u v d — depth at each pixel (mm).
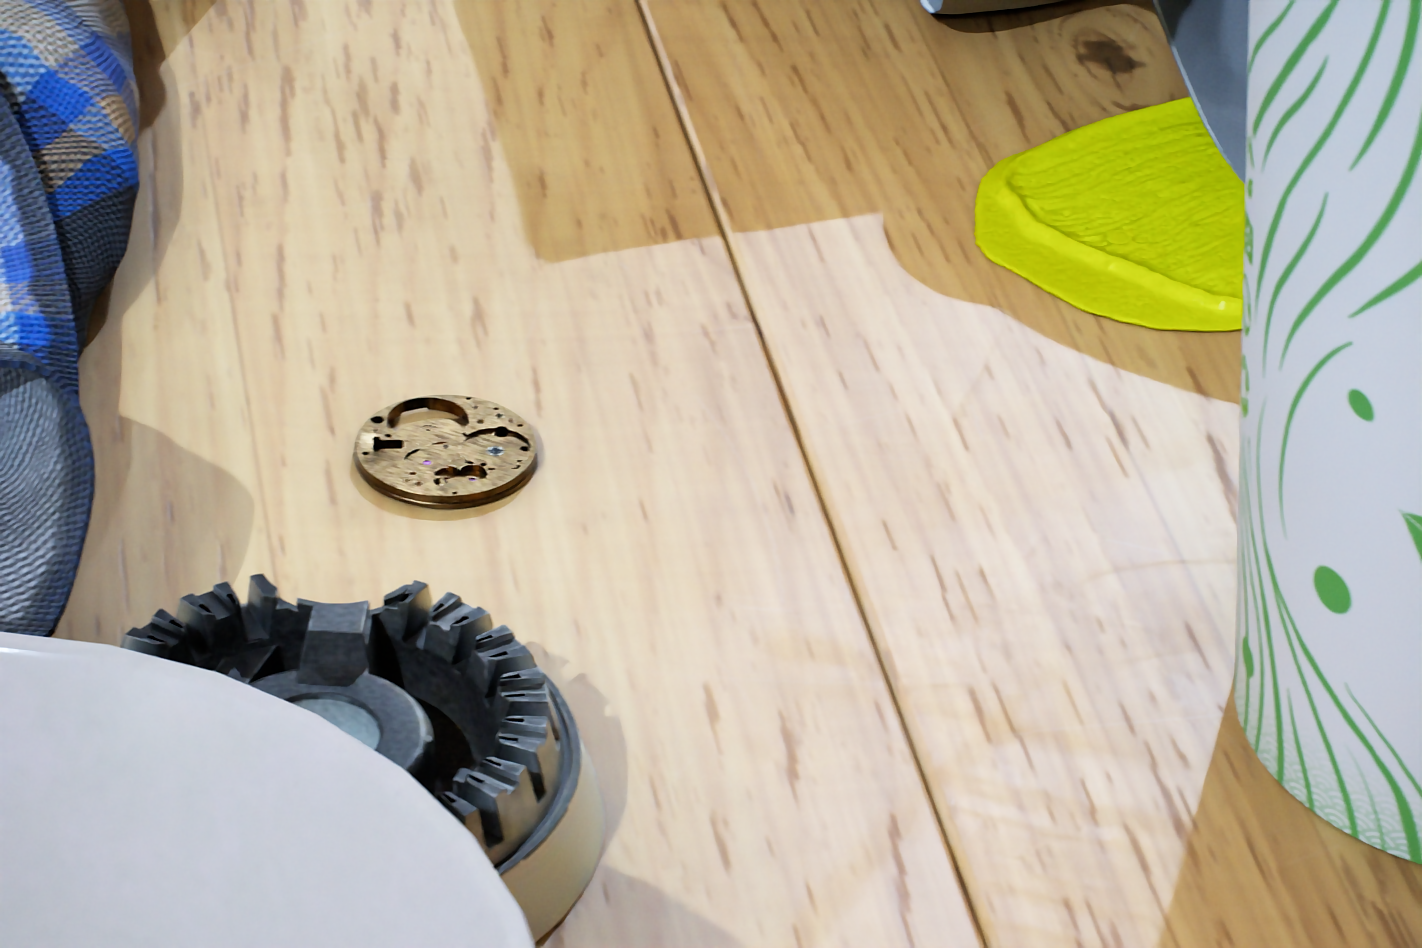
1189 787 371
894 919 353
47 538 365
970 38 499
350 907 292
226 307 437
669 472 412
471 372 428
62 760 302
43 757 302
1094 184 466
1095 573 400
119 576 393
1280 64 328
